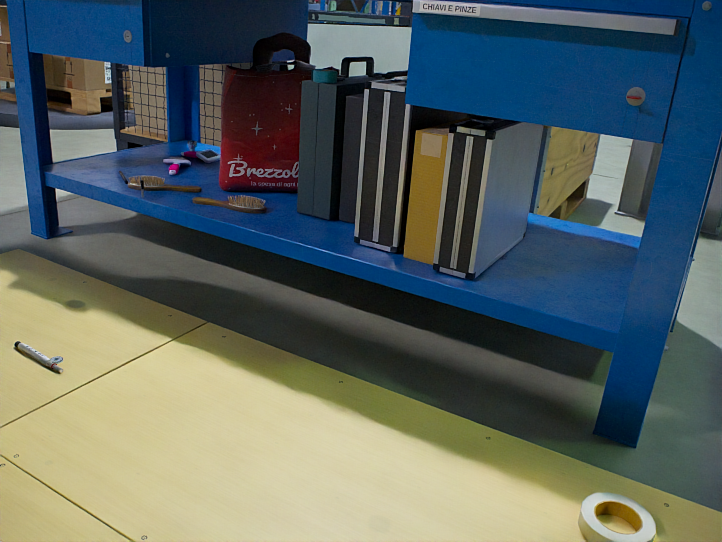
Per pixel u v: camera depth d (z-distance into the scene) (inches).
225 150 74.82
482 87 48.15
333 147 66.18
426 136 55.94
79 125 149.11
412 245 59.81
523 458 39.93
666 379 60.47
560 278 58.48
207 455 38.11
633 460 48.66
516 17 44.14
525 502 36.23
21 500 33.45
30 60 74.75
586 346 65.70
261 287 73.68
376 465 38.40
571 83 44.82
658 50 41.43
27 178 81.24
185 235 87.86
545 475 38.54
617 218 111.06
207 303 68.83
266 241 64.28
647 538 32.82
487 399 55.31
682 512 36.15
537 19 43.47
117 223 90.49
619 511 35.39
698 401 57.15
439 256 57.13
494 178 54.54
